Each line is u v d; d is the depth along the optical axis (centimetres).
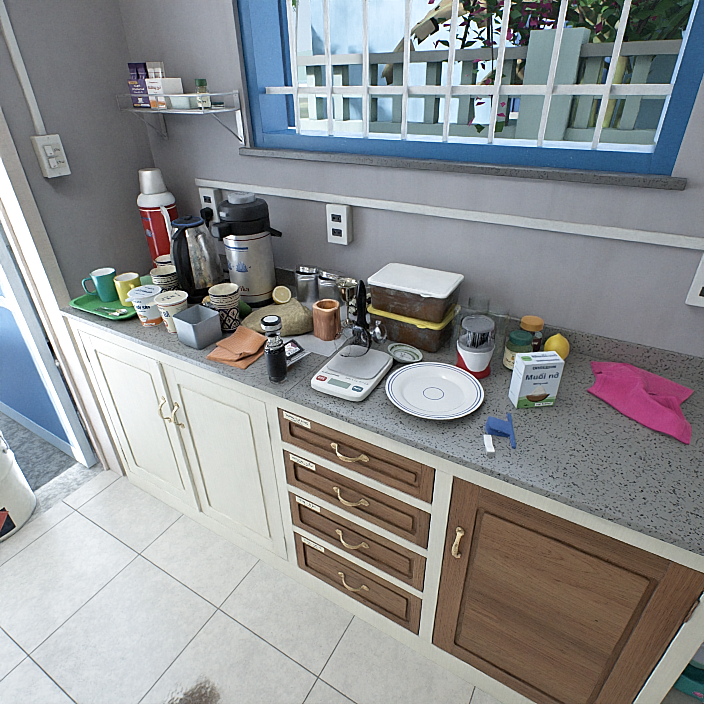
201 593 157.0
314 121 296.2
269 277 152.6
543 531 92.7
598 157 106.5
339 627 146.5
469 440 97.2
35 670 137.5
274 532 152.5
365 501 118.4
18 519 179.9
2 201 146.9
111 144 164.4
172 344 134.5
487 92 115.4
